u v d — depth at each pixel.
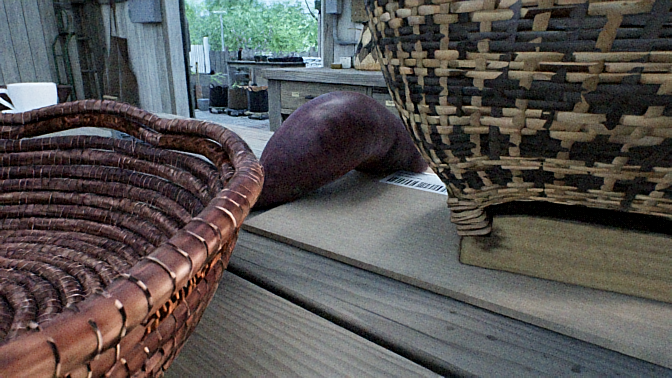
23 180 0.244
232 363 0.149
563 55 0.120
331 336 0.164
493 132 0.152
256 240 0.247
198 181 0.193
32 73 4.034
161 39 3.174
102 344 0.059
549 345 0.160
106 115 0.245
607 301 0.181
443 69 0.152
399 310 0.181
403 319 0.175
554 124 0.137
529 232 0.194
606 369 0.148
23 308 0.165
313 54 8.939
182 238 0.079
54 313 0.162
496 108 0.144
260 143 0.506
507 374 0.145
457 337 0.164
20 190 0.244
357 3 2.040
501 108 0.143
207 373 0.144
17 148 0.247
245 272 0.214
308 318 0.175
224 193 0.100
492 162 0.164
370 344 0.160
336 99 0.302
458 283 0.195
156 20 3.072
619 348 0.155
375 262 0.213
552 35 0.119
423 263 0.213
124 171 0.236
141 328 0.071
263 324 0.171
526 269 0.200
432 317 0.177
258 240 0.247
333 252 0.223
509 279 0.199
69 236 0.229
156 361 0.085
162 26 3.123
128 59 3.547
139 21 3.145
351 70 1.655
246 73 9.478
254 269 0.214
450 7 0.138
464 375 0.147
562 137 0.140
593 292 0.188
